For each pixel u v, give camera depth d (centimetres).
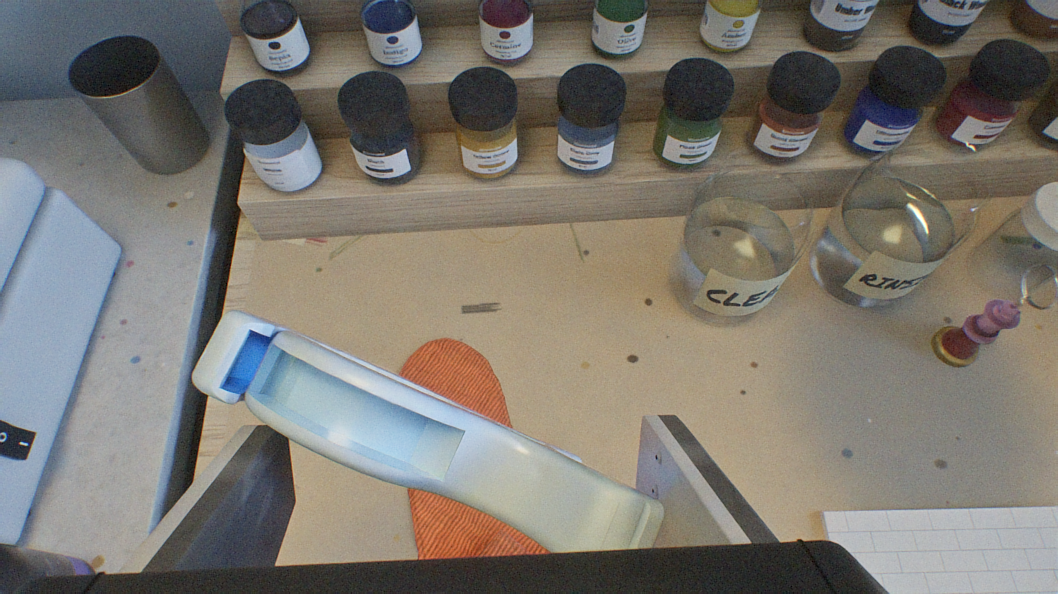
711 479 11.0
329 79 40.4
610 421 39.3
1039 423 39.4
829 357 41.4
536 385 40.4
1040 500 37.3
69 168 48.3
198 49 51.0
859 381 40.7
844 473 37.9
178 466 39.7
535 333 42.1
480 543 35.6
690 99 37.6
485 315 42.7
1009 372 41.0
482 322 42.4
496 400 39.6
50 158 48.8
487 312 42.8
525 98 42.2
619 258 44.8
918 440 38.9
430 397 12.0
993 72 38.8
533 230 45.9
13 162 35.5
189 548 8.8
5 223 34.4
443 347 41.2
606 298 43.3
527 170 42.8
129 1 46.9
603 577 6.9
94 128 50.2
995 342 42.0
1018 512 36.5
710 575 7.0
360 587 6.6
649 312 42.9
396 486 37.4
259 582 6.6
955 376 40.9
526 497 12.6
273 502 11.9
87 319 40.6
